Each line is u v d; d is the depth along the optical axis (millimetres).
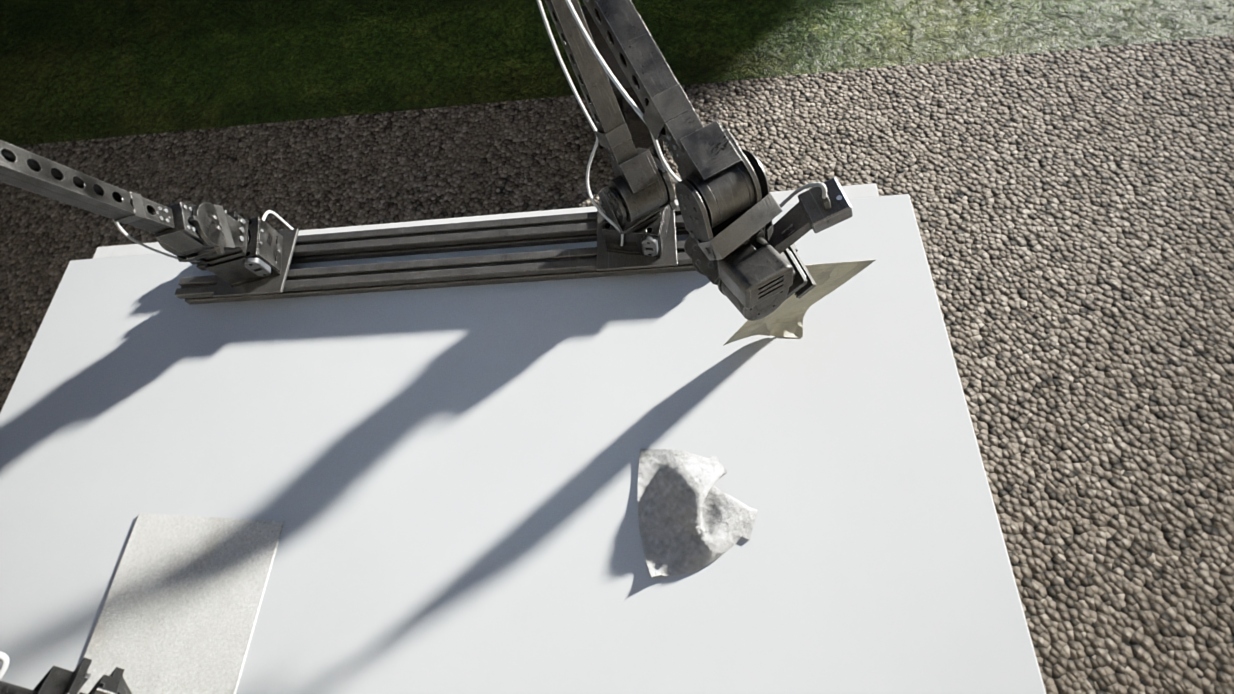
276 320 1070
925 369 874
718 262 582
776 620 761
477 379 965
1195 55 1917
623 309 984
